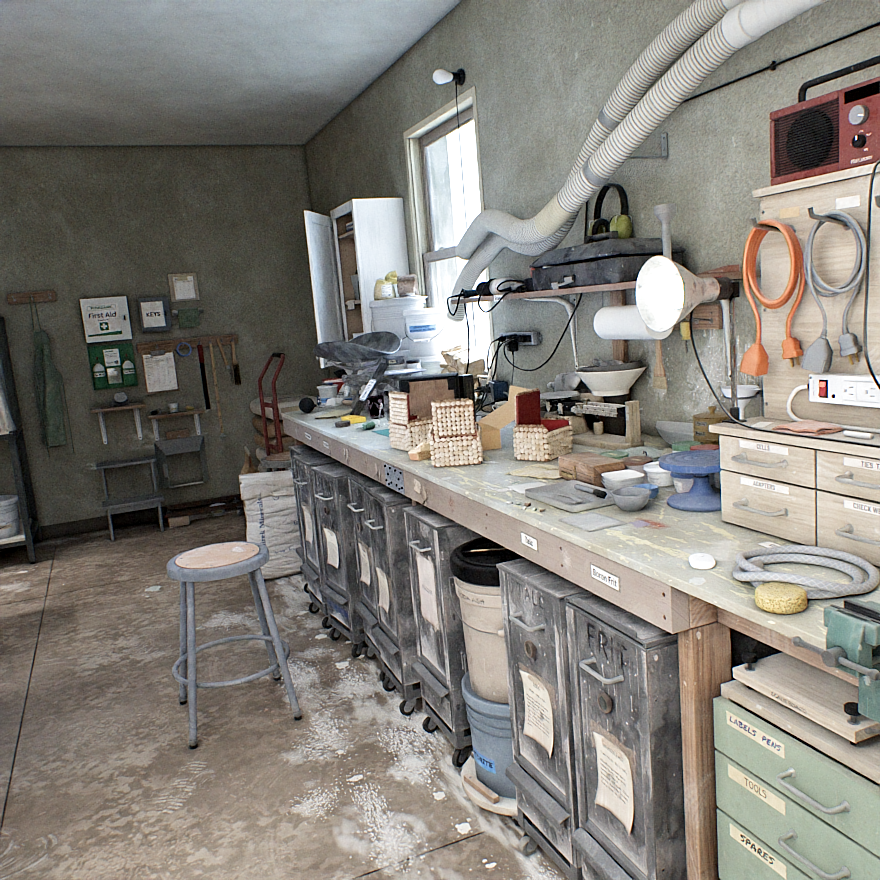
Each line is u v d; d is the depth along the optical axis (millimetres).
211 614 3987
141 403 5764
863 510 1327
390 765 2529
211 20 3485
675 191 2425
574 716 1733
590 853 1697
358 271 4424
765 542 1494
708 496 1771
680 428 2504
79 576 4810
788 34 1974
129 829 2317
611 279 2343
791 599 1162
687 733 1457
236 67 4153
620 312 2362
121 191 5694
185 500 6116
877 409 1413
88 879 2119
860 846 1170
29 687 3326
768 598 1174
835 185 1428
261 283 6145
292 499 4429
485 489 2115
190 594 2725
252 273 6110
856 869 1180
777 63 2005
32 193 5482
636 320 2280
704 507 1733
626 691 1539
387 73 4404
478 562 2108
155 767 2634
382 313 4179
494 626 2111
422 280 4399
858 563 1326
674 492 1918
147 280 5829
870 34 1777
